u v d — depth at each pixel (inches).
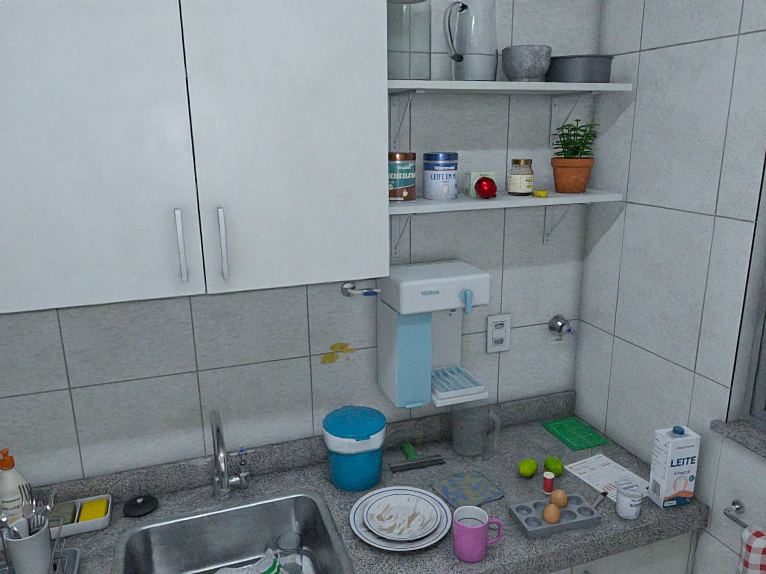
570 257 74.59
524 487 63.63
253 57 44.96
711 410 58.80
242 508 61.10
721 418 57.78
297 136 47.44
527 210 70.87
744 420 57.73
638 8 62.61
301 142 47.66
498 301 72.58
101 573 51.99
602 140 69.75
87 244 44.20
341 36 46.74
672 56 59.08
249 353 63.55
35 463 58.89
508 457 69.42
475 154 66.85
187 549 59.93
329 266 50.94
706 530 60.85
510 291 72.79
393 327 62.21
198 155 45.31
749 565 52.63
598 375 74.59
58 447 59.27
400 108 62.71
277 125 46.73
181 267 45.56
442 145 65.27
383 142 49.93
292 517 63.17
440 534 55.27
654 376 65.60
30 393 57.25
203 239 46.91
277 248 49.06
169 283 46.84
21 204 42.16
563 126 67.74
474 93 64.11
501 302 72.82
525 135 68.39
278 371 65.16
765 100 50.40
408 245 66.77
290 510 62.95
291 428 67.32
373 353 68.54
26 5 39.51
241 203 47.23
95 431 60.11
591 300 74.45
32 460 58.73
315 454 68.20
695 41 56.48
